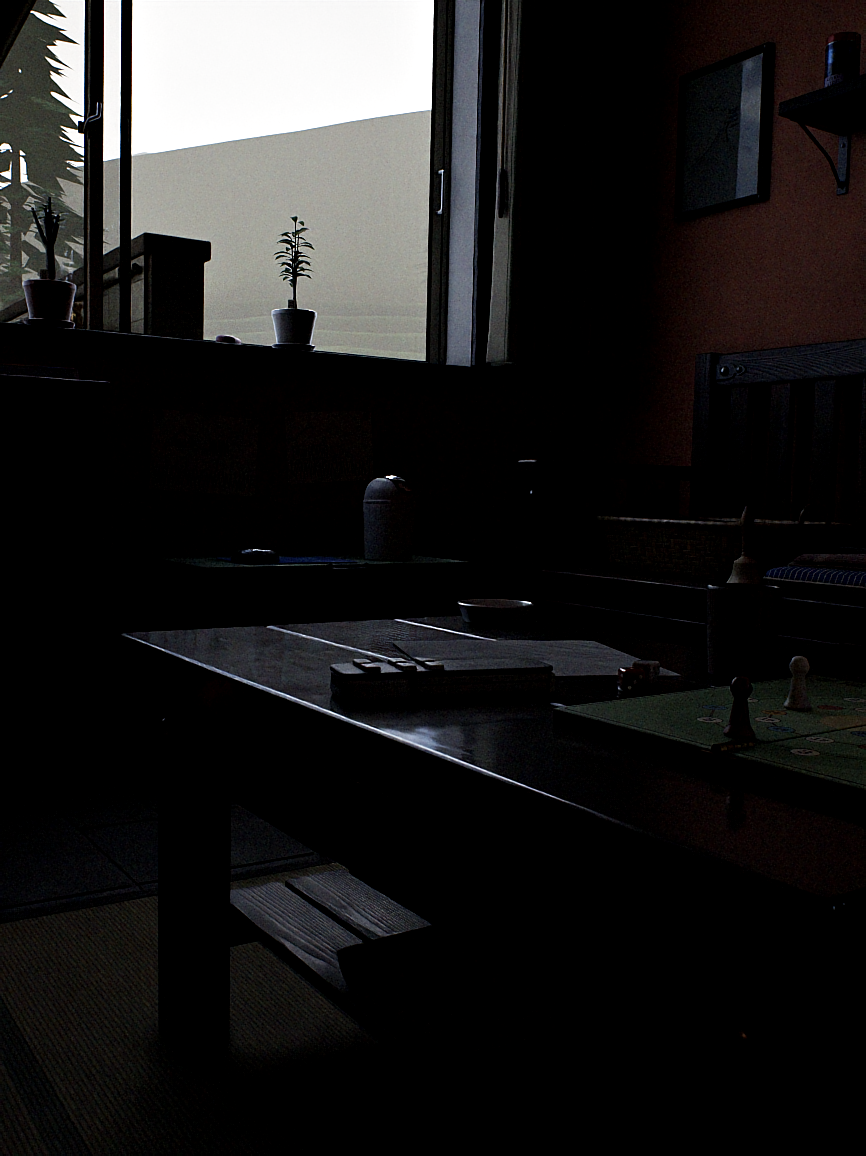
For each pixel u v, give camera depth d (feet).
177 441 8.651
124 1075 3.579
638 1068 2.775
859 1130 1.692
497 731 2.389
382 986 3.065
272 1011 4.048
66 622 8.052
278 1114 3.380
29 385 7.114
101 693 7.578
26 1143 3.191
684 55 9.688
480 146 9.901
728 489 9.195
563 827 1.851
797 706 2.507
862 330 8.285
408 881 2.546
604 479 9.803
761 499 9.125
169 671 3.400
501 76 9.603
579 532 9.734
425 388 9.864
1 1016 3.951
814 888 1.468
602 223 10.628
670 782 1.997
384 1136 3.278
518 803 1.952
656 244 10.039
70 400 7.822
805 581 6.495
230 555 8.626
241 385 8.908
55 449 8.074
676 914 1.639
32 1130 3.257
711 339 9.527
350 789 2.764
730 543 7.299
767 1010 1.623
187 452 8.703
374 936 3.563
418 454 9.880
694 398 9.386
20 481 7.957
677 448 9.894
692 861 1.610
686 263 9.742
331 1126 3.323
